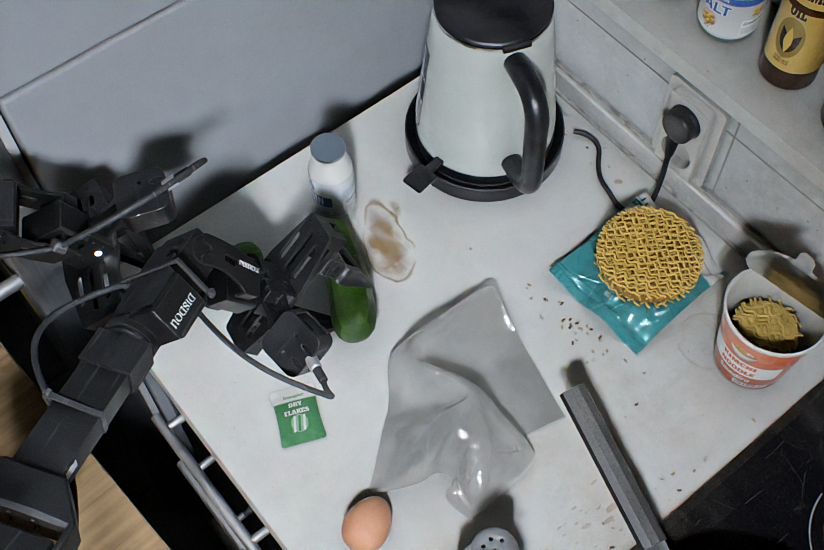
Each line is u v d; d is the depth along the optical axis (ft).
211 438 3.441
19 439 3.931
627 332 3.606
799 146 3.286
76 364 4.491
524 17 3.380
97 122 3.515
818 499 3.307
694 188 3.808
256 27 3.704
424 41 4.441
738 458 3.377
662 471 3.375
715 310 3.667
